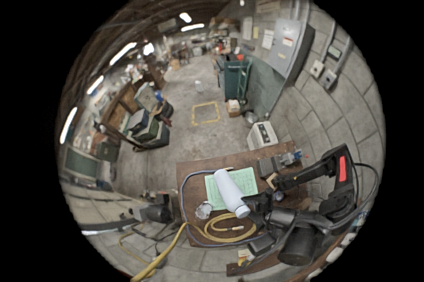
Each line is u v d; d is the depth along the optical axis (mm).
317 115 402
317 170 185
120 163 1459
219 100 2009
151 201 545
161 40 2577
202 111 1890
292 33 172
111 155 1330
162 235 359
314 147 474
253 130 1147
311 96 405
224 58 1164
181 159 1468
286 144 548
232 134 1610
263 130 1026
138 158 1508
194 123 1767
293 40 215
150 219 361
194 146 1557
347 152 72
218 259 187
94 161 1080
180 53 4065
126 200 893
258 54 834
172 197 643
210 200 438
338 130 227
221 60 1173
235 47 1339
